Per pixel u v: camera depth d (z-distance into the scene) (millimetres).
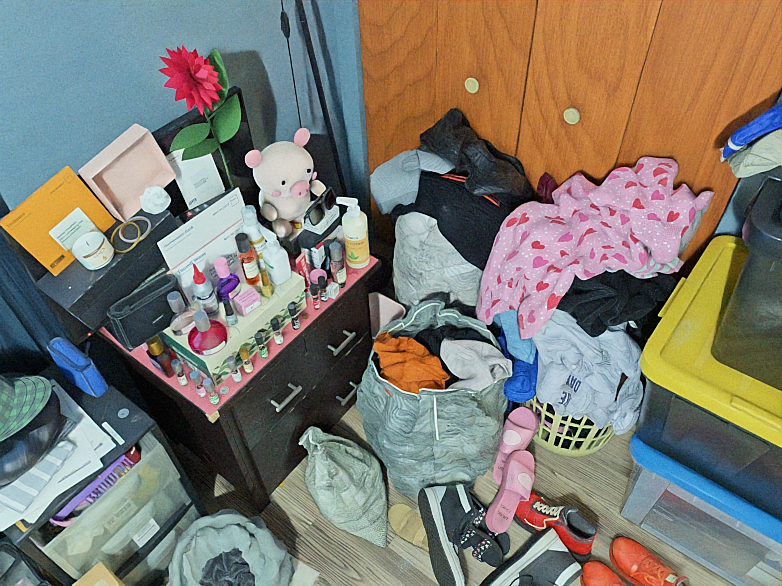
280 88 1971
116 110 1548
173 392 1462
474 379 1631
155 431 1442
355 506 1742
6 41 1282
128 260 1335
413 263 1970
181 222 1514
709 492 1461
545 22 1618
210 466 1890
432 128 1921
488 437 1754
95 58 1448
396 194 1879
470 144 1846
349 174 2485
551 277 1459
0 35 1268
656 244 1407
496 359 1619
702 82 1469
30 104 1375
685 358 1325
